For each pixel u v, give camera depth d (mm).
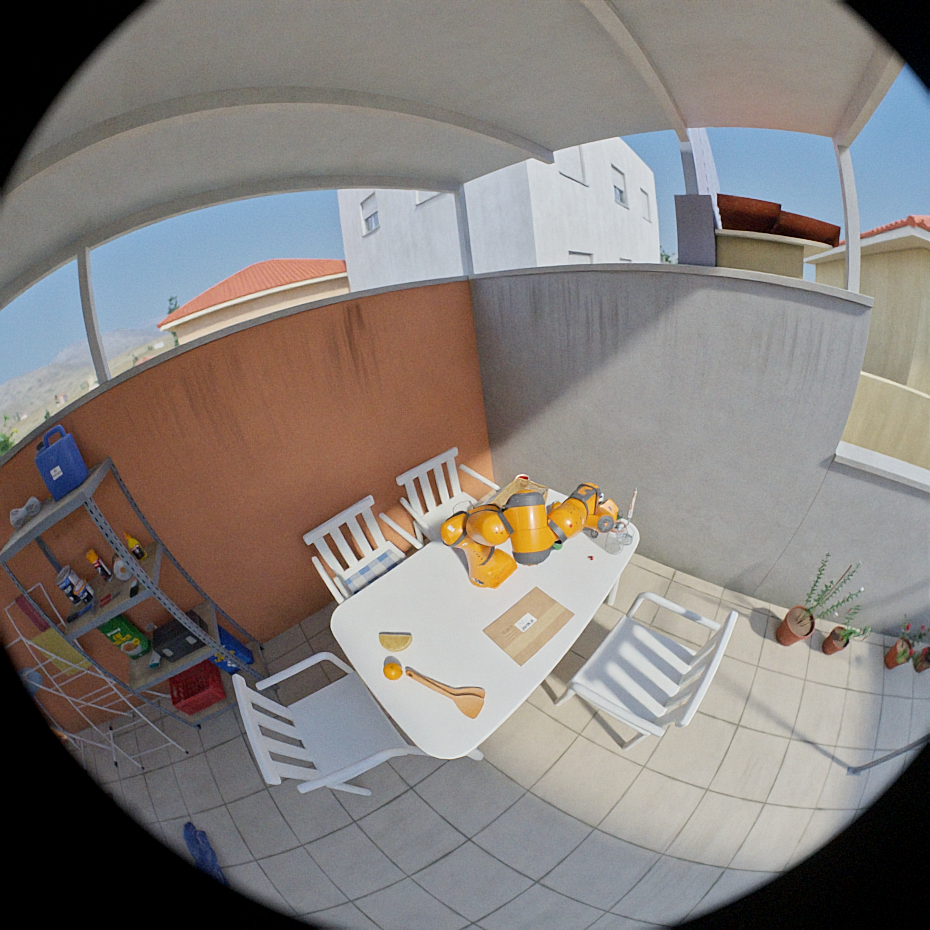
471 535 893
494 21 331
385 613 1040
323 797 485
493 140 1062
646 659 935
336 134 813
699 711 820
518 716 1046
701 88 488
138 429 743
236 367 1107
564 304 1636
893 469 557
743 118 567
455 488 2140
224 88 260
